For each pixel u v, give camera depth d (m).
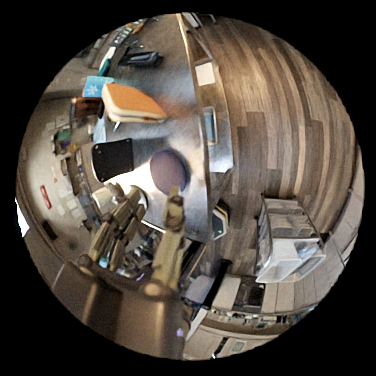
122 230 0.103
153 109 0.138
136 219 0.134
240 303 0.903
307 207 0.632
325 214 0.465
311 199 0.585
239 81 0.565
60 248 0.868
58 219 1.042
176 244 0.068
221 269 1.414
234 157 0.932
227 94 0.693
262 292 0.943
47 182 0.794
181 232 0.080
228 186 1.075
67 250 1.061
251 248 1.198
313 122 0.343
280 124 0.575
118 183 0.377
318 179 0.488
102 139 0.341
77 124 1.282
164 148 0.194
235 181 1.016
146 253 0.642
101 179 0.186
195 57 0.562
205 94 0.637
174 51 0.085
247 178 0.940
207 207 0.198
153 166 0.214
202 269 2.132
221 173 1.062
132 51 0.099
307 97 0.258
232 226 1.231
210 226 0.239
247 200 1.018
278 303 0.524
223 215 0.974
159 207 0.275
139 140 0.221
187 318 0.090
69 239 1.232
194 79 0.119
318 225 0.545
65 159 1.212
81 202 1.758
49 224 0.738
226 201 1.151
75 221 1.529
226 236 1.341
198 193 0.195
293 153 0.602
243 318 0.712
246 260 1.328
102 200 0.380
